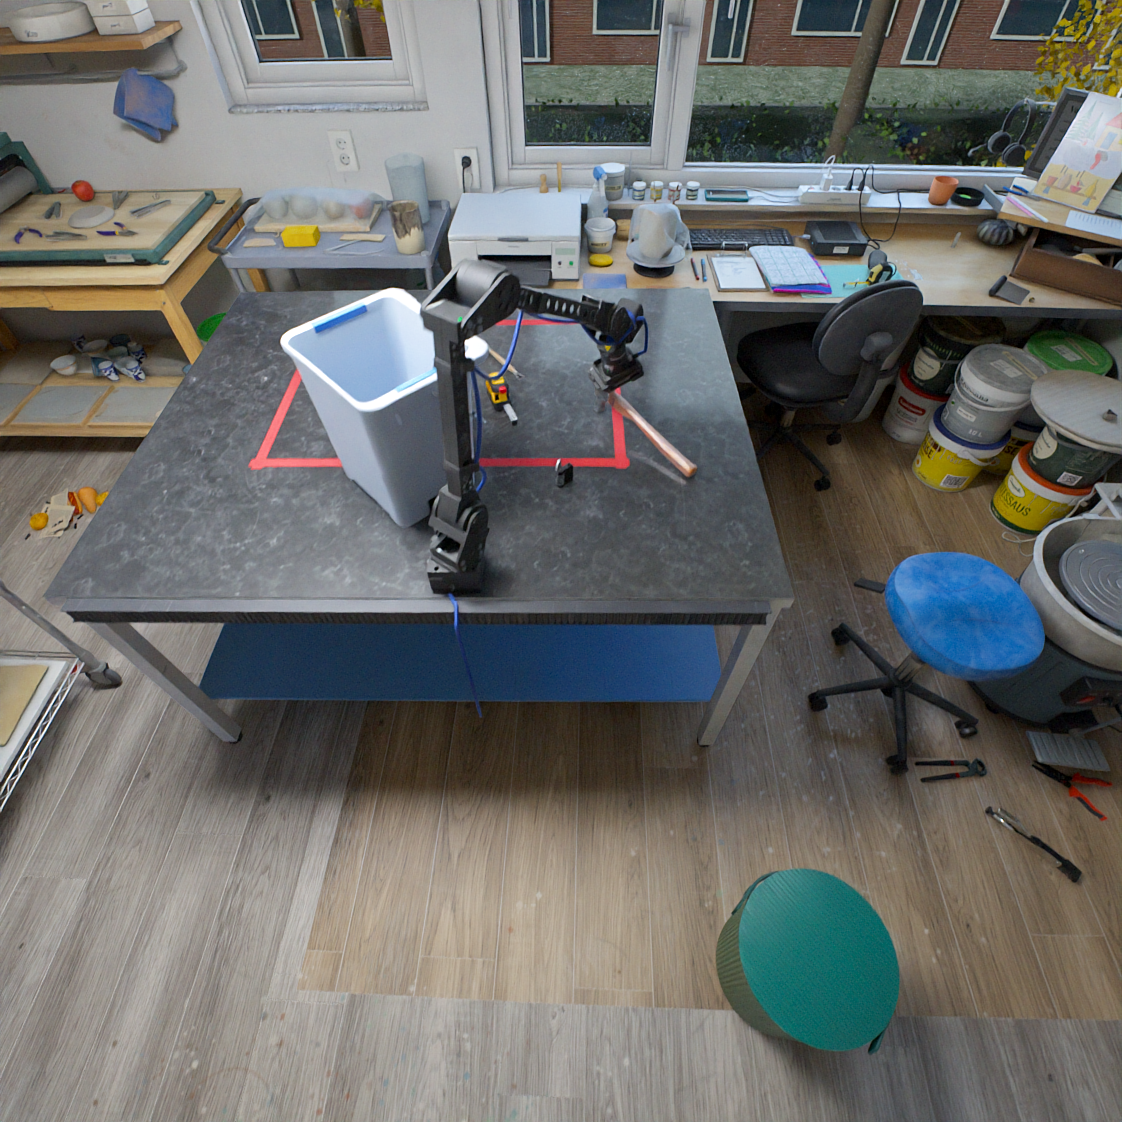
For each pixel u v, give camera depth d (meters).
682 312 1.815
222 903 1.566
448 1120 1.301
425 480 1.240
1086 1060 1.345
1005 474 2.499
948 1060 1.351
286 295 1.907
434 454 1.211
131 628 1.373
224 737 1.791
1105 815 1.671
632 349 1.697
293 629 1.807
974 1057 1.353
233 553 1.258
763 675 1.955
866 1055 1.360
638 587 1.194
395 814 1.701
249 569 1.232
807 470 2.535
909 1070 1.341
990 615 1.467
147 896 1.576
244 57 2.059
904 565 1.573
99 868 1.618
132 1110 1.310
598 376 1.368
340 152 2.189
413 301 1.221
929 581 1.536
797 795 1.721
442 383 0.910
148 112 2.029
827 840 1.645
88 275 1.890
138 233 1.968
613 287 2.022
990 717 1.856
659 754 1.799
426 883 1.592
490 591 1.192
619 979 1.457
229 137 2.181
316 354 1.203
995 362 2.134
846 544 2.287
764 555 1.240
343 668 1.725
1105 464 1.992
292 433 1.492
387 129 2.148
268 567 1.234
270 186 2.310
